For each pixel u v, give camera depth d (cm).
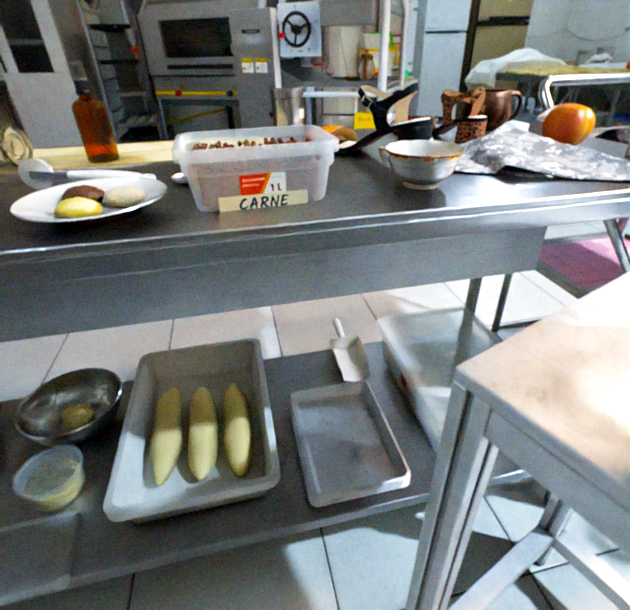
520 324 141.3
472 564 94.1
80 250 41.0
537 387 32.3
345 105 336.2
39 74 327.3
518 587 90.0
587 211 52.7
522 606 87.0
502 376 33.5
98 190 50.4
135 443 92.3
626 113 516.3
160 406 101.8
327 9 172.7
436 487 42.8
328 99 320.5
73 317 54.5
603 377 33.1
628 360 34.9
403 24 223.9
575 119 69.3
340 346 128.1
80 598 90.3
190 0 250.9
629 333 38.1
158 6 254.7
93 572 74.7
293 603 88.3
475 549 96.9
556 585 90.2
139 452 92.9
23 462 95.4
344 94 197.4
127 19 375.1
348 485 85.5
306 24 181.5
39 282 41.7
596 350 36.1
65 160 73.7
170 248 42.9
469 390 34.1
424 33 491.1
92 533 80.8
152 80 284.8
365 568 93.9
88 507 85.5
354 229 46.6
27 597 73.5
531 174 58.4
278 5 185.1
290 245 45.8
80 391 111.8
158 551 77.5
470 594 77.1
